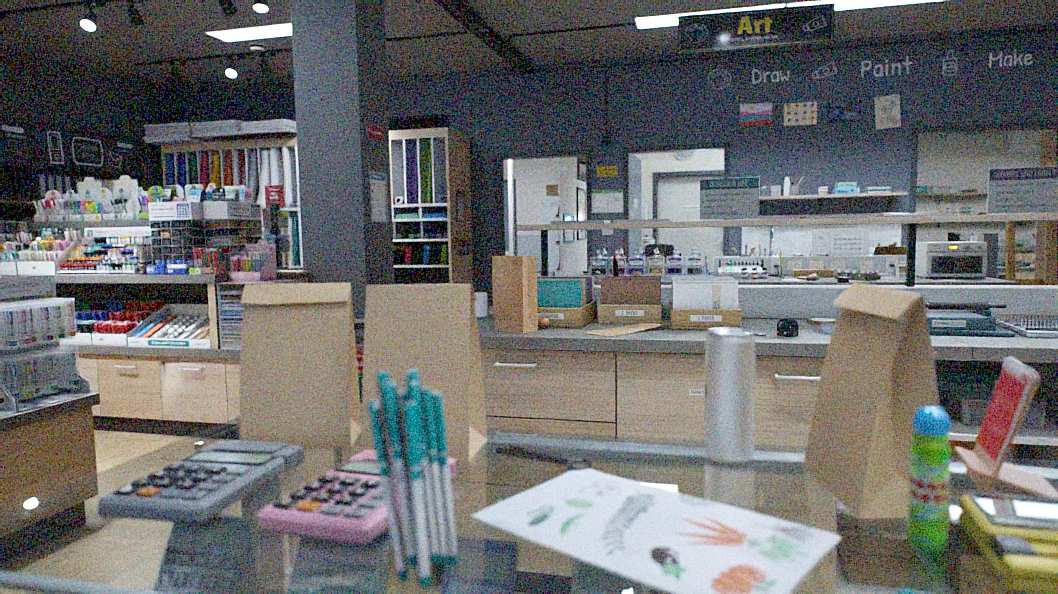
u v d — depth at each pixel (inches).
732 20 179.32
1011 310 89.76
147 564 101.39
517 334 86.73
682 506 26.46
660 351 80.71
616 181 278.80
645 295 94.97
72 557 104.08
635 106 274.12
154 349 164.75
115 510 26.30
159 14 210.69
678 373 81.19
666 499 27.23
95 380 171.28
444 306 33.19
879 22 232.26
